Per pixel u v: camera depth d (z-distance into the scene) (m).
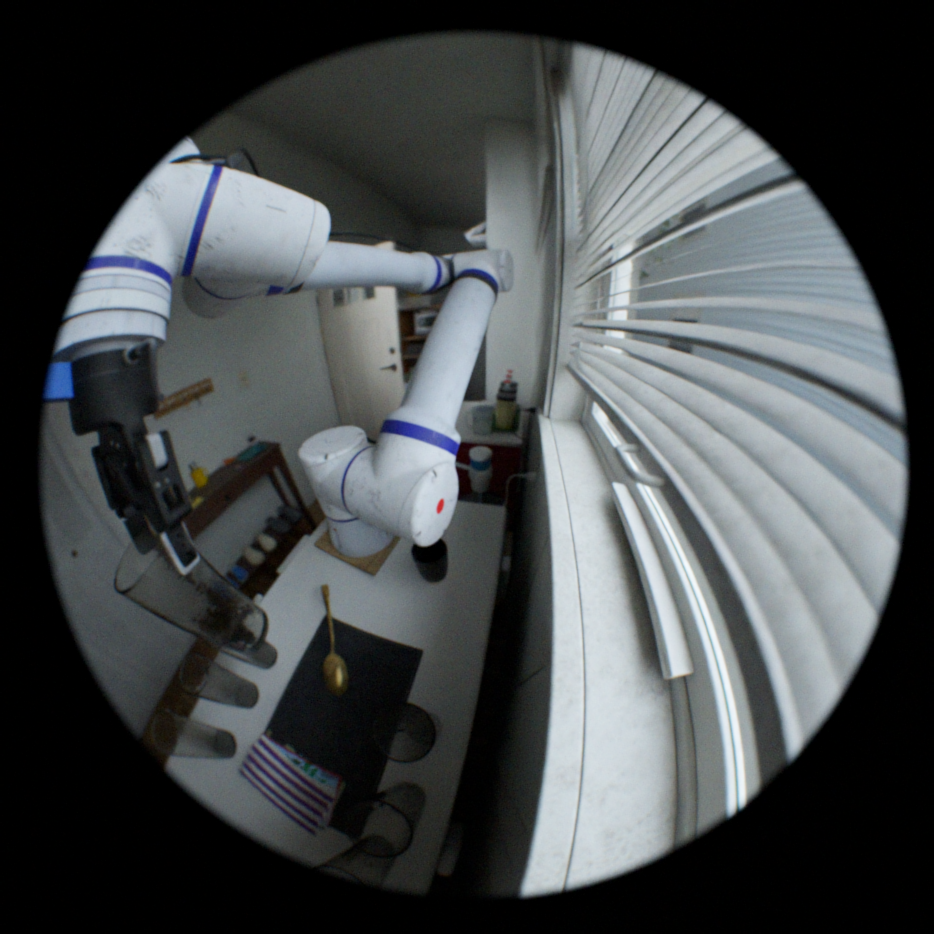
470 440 1.109
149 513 0.068
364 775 0.161
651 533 0.230
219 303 0.149
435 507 0.402
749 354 0.062
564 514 0.308
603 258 0.240
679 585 0.160
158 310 0.055
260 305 1.079
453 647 0.381
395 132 0.686
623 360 0.233
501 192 0.886
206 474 0.939
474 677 0.332
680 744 0.066
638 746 0.080
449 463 0.431
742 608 0.052
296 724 0.205
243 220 0.073
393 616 0.429
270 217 0.088
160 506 0.069
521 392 1.609
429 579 0.473
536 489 0.725
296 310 1.405
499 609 1.215
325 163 0.894
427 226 2.875
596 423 0.476
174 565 0.084
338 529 0.508
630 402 0.219
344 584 0.483
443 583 0.504
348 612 0.425
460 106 0.454
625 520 0.261
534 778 0.125
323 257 0.240
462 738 0.238
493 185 0.863
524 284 1.211
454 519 0.678
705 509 0.093
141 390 0.061
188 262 0.063
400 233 2.431
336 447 0.435
